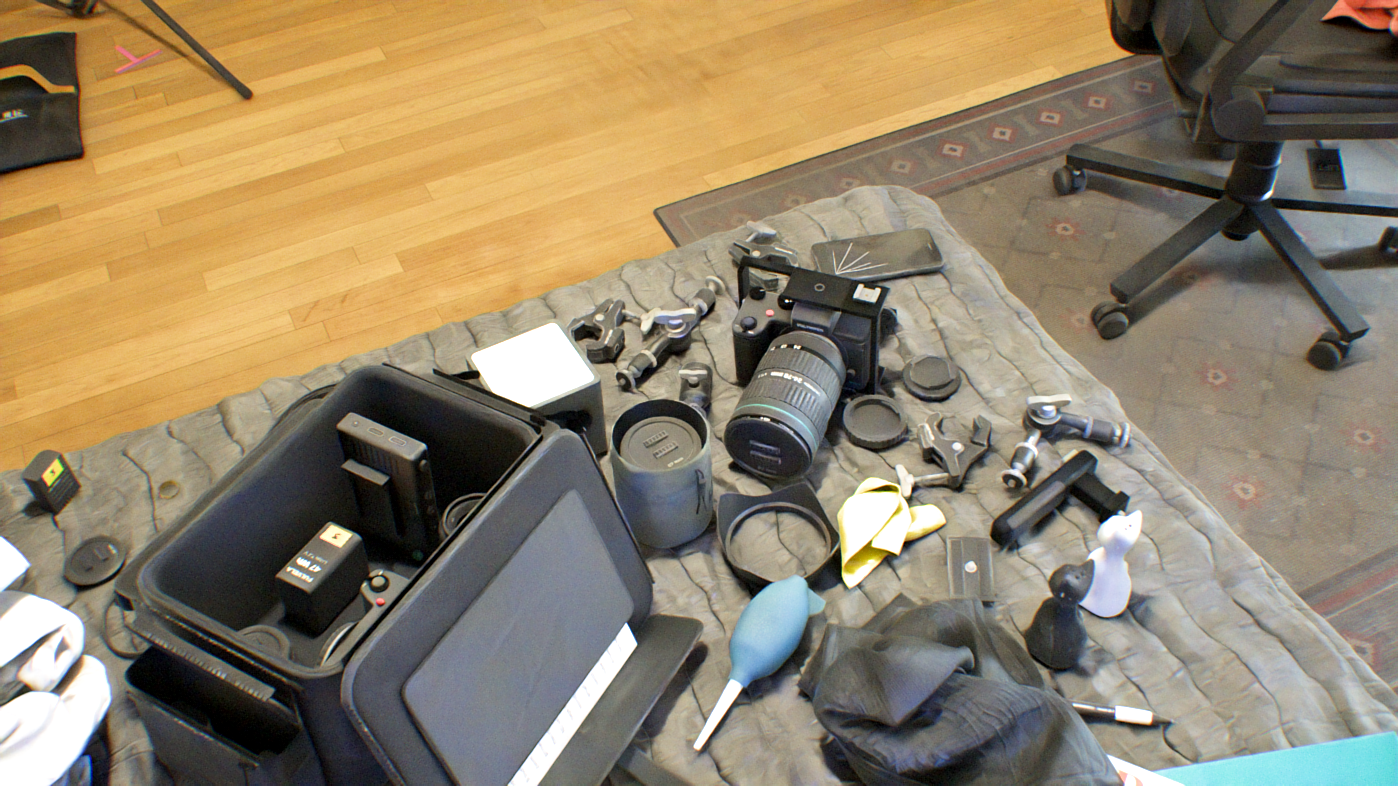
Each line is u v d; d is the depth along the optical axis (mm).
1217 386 2232
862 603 1244
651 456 1241
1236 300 2368
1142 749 1135
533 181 2663
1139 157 2646
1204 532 1287
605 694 1165
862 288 1346
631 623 1200
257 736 1081
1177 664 1190
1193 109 1989
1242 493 2080
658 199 2613
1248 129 1908
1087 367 2270
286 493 1175
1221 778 1078
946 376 1413
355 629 1114
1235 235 2389
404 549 1261
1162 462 1363
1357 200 2357
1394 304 2348
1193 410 2198
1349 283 2387
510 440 1178
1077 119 2735
